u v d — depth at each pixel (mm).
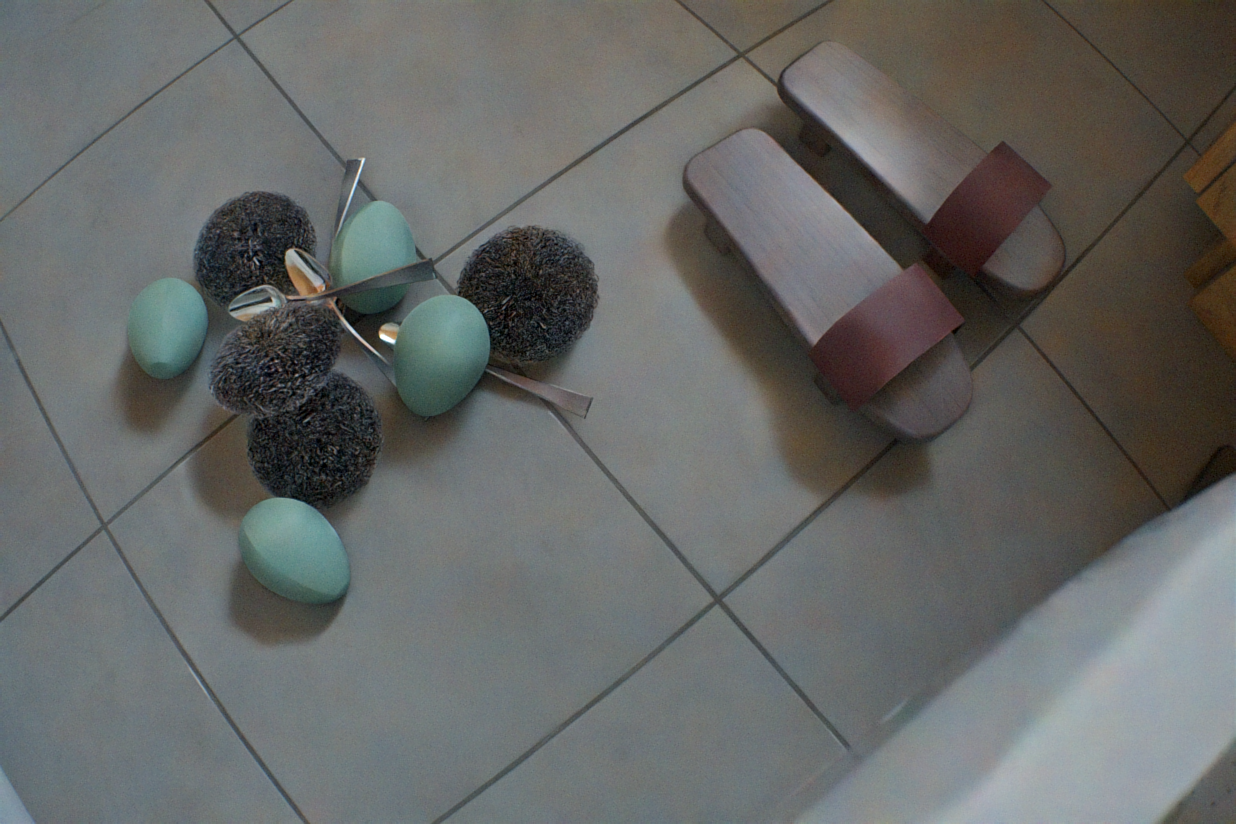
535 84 701
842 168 682
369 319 643
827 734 565
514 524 603
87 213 670
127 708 561
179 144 687
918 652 580
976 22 732
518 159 681
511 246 613
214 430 619
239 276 620
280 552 538
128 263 656
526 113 693
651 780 557
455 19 721
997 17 735
